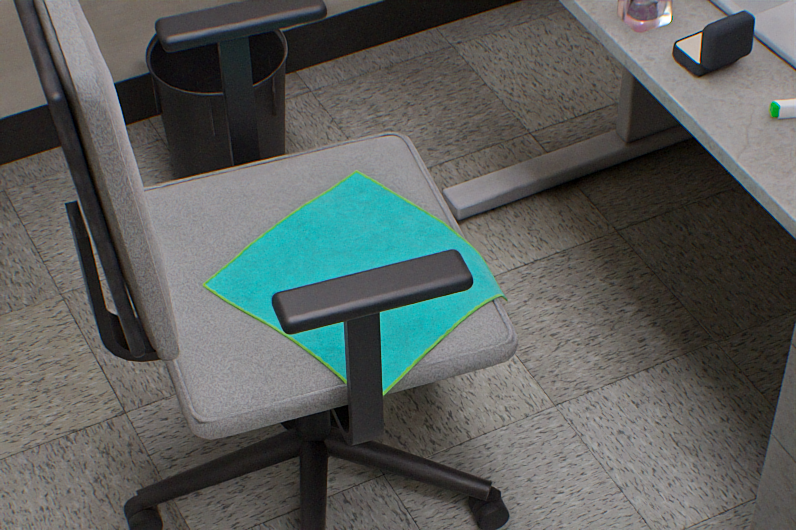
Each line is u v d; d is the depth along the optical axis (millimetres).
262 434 2677
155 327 1966
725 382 2741
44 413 2711
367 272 1951
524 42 3345
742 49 2060
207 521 2564
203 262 2263
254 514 2572
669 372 2757
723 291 2879
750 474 2615
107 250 1878
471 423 2688
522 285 2893
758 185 1958
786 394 2111
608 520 2558
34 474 2628
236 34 2276
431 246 2278
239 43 2315
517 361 2776
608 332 2818
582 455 2643
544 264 2927
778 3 2160
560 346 2798
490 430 2678
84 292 2892
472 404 2715
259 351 2146
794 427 2123
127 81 3118
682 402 2714
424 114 3200
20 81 3013
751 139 2008
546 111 3202
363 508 2578
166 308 1954
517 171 3027
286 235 2282
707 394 2725
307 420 2472
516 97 3231
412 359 2151
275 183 2362
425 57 3316
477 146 3137
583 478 2612
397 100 3228
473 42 3347
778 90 2069
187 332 2182
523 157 3114
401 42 3349
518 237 2972
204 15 2283
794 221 1916
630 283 2894
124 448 2661
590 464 2631
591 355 2784
